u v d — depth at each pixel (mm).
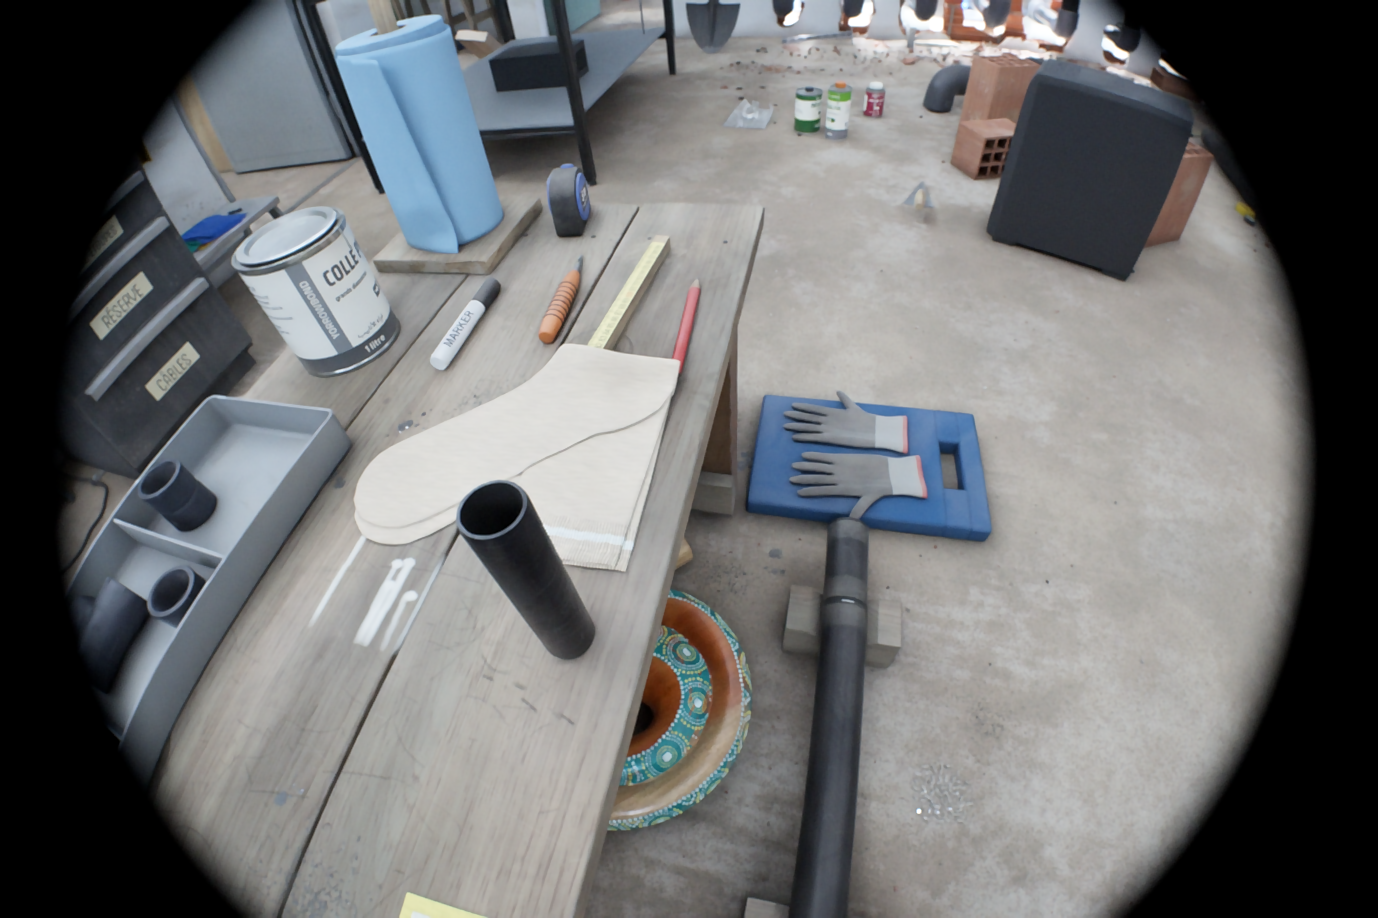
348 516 409
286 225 475
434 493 411
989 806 675
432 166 552
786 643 812
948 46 2927
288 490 393
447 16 3469
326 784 287
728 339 508
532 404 464
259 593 371
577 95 1683
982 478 963
